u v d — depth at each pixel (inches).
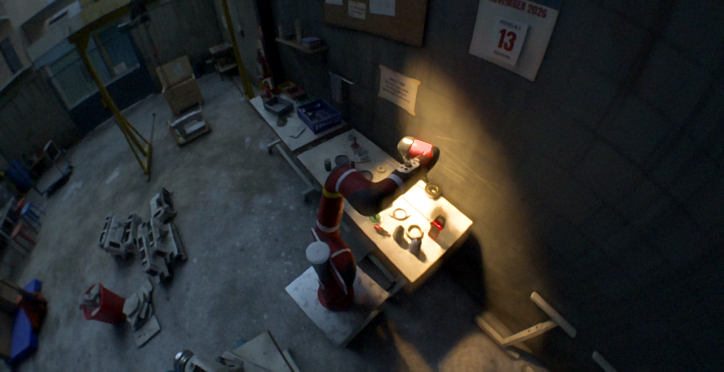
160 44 167.42
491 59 29.57
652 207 16.43
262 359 31.25
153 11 141.08
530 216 36.88
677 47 7.64
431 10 32.70
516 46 24.91
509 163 36.38
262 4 76.70
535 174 32.72
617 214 21.77
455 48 33.70
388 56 47.20
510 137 33.91
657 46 9.76
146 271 56.92
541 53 22.83
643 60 12.02
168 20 157.91
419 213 51.96
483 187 44.15
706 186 8.57
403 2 35.32
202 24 185.59
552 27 19.63
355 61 57.28
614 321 24.54
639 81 13.53
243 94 162.60
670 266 14.27
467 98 37.32
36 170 105.47
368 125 68.50
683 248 12.25
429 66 40.23
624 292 22.31
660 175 14.56
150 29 150.29
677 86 9.43
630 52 13.00
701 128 8.03
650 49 10.68
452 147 46.28
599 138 21.15
